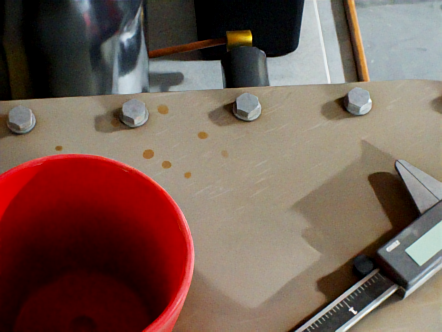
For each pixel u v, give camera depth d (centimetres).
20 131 67.1
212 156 66.8
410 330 61.4
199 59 128.8
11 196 55.3
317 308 61.9
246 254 63.5
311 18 132.4
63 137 67.2
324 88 69.6
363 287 61.8
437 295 62.5
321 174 66.4
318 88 69.5
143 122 67.6
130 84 105.7
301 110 68.7
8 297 58.9
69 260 60.9
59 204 57.3
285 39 126.6
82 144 67.0
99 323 60.2
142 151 66.8
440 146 67.6
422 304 62.2
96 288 61.3
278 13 122.7
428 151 67.4
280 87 69.5
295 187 65.9
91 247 60.2
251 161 66.7
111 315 60.5
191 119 68.1
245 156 66.9
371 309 61.3
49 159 55.0
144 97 68.8
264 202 65.3
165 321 50.8
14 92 101.8
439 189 65.1
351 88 69.6
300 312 61.8
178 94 69.0
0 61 98.7
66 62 97.4
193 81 127.2
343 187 66.0
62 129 67.5
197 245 63.7
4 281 58.1
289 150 67.2
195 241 63.9
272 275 62.9
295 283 62.7
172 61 128.6
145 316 60.6
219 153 66.9
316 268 63.2
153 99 68.8
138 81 107.1
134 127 67.7
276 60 129.1
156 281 58.5
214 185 65.8
